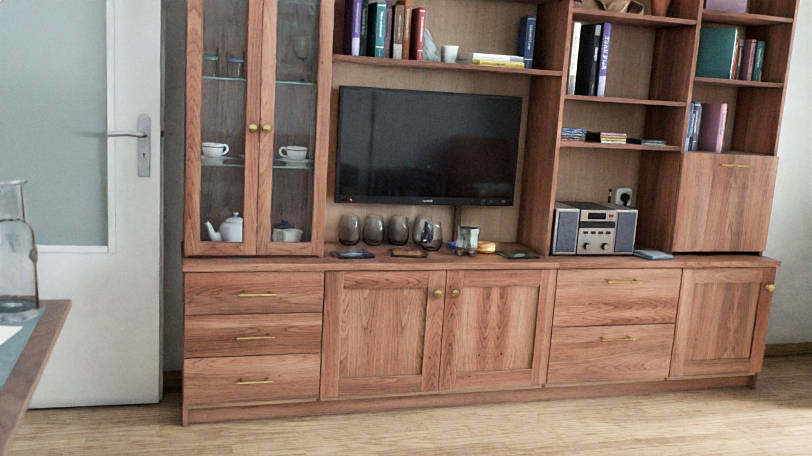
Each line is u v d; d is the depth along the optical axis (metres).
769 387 3.606
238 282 2.755
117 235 2.837
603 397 3.355
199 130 2.695
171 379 3.157
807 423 3.213
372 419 2.985
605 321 3.237
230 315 2.769
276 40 2.717
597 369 3.271
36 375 1.320
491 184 3.277
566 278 3.143
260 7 2.676
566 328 3.188
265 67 2.719
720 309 3.410
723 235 3.427
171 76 2.950
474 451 2.771
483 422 3.021
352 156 3.079
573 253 3.235
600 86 3.181
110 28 2.696
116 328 2.899
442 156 3.190
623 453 2.830
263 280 2.780
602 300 3.213
